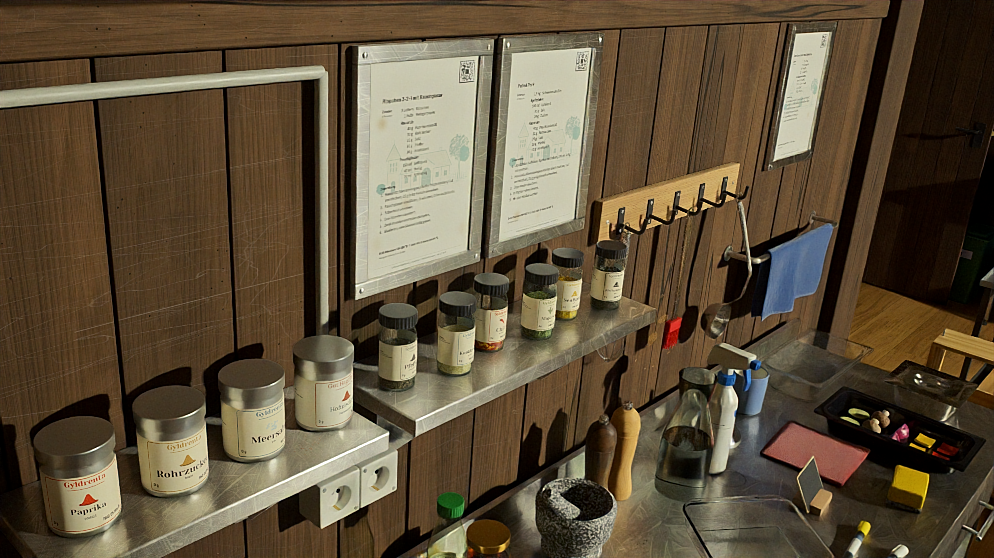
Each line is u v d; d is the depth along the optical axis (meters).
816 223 2.367
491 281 1.239
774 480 1.759
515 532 1.555
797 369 2.239
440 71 1.167
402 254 1.215
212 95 0.938
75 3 0.804
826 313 2.602
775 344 2.303
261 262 1.052
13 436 0.882
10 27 0.760
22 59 0.778
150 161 0.907
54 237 0.855
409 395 1.137
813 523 1.633
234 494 0.917
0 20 0.753
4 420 0.870
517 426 1.568
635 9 1.444
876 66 2.345
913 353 4.554
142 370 0.972
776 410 2.031
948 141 4.978
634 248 1.688
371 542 1.361
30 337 0.866
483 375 1.202
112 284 0.921
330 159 1.083
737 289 2.107
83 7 0.804
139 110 0.882
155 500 0.897
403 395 1.136
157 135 0.905
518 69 1.281
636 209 1.616
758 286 2.047
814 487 1.695
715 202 1.844
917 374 2.109
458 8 1.151
